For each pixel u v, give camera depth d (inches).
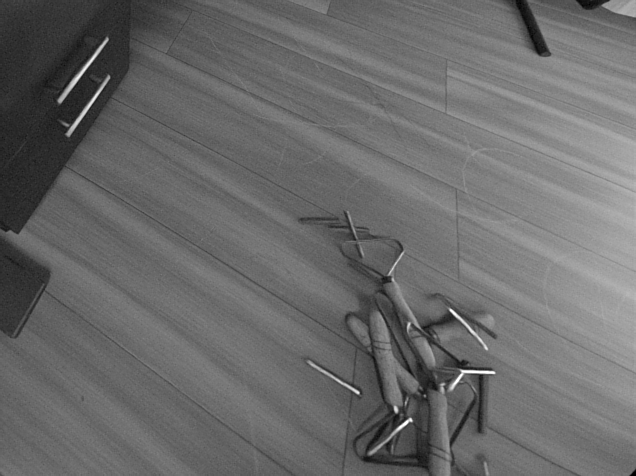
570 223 32.01
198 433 23.22
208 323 26.29
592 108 39.05
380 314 25.64
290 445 23.17
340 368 25.40
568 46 44.01
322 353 25.79
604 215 32.59
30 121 20.70
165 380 24.49
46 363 24.67
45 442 22.68
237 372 24.93
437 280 28.83
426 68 40.91
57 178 31.46
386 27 44.29
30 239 28.71
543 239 31.11
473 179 33.73
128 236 29.13
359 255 29.19
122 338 25.57
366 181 32.93
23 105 19.19
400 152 34.79
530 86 40.26
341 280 28.35
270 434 23.39
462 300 28.18
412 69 40.71
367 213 31.33
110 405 23.70
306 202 31.50
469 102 38.59
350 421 23.96
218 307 26.85
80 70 21.07
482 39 43.95
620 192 33.88
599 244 31.15
